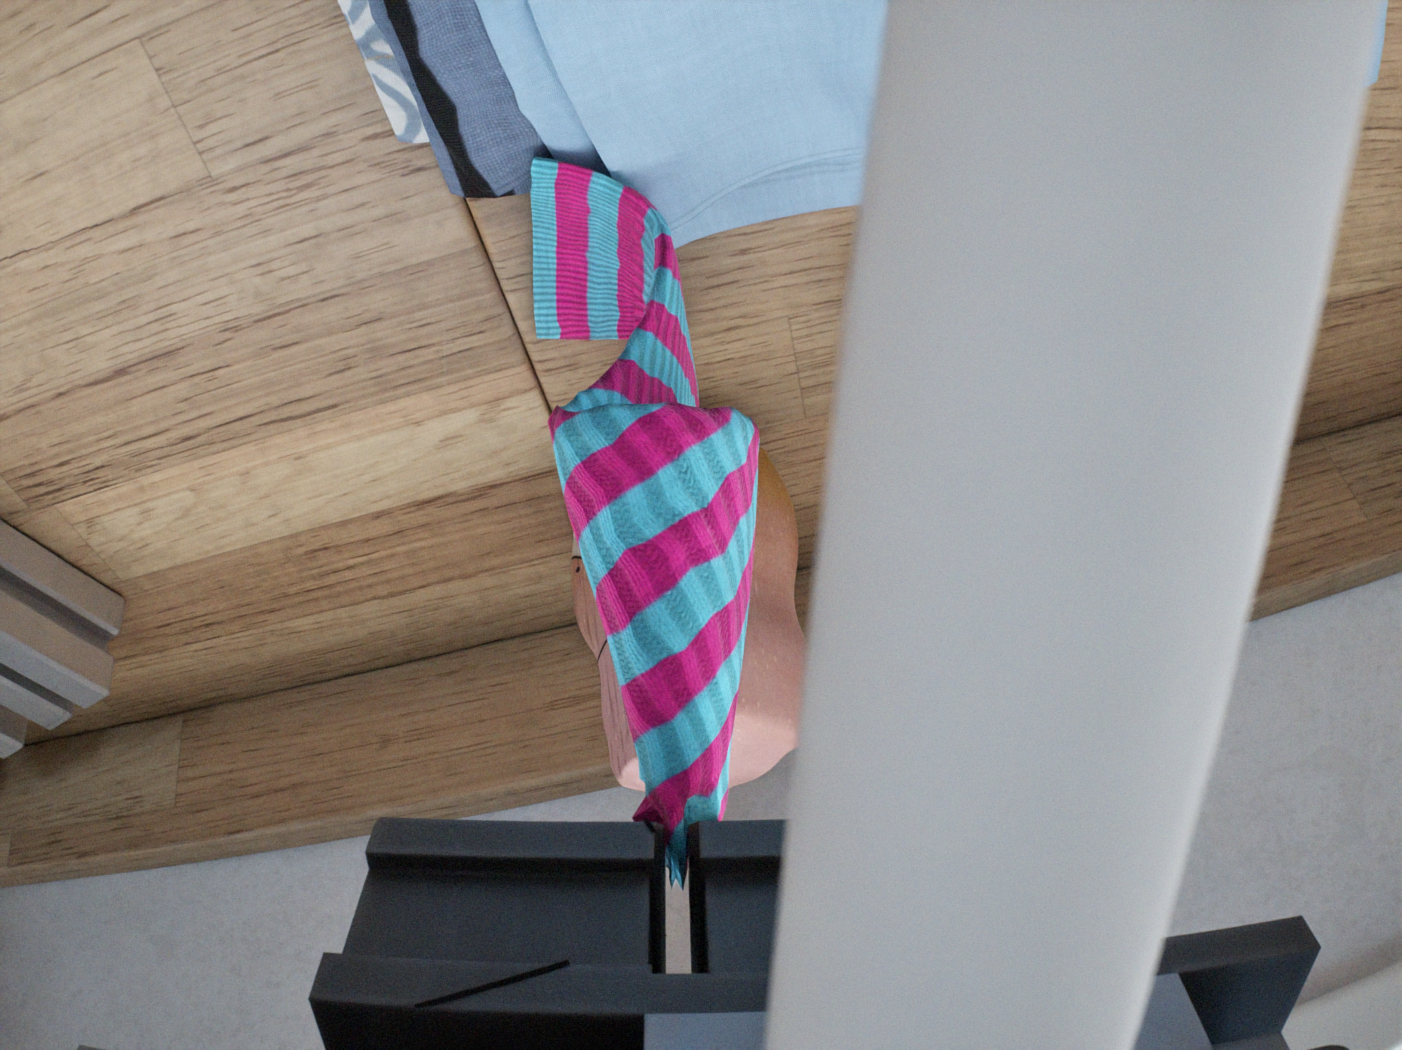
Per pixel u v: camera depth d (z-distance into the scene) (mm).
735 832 93
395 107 228
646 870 90
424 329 283
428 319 280
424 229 258
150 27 202
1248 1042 71
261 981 348
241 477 312
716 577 171
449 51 200
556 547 361
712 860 90
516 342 292
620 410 168
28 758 402
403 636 386
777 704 271
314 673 396
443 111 213
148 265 249
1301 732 332
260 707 397
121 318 260
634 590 168
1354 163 278
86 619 326
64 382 271
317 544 341
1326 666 344
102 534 320
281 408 295
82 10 194
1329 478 367
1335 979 280
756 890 89
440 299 276
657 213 230
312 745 382
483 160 225
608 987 74
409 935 83
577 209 246
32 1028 346
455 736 374
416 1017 72
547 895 88
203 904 371
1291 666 347
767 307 296
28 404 274
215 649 376
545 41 198
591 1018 72
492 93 211
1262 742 334
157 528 323
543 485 337
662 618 167
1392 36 243
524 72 207
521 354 296
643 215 231
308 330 276
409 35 196
